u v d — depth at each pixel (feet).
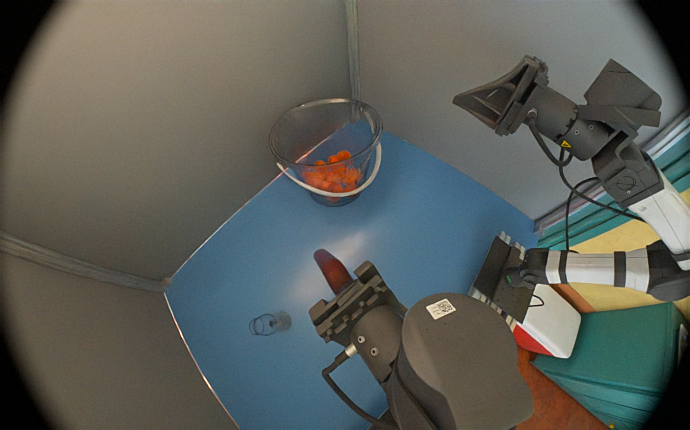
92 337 0.611
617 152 0.310
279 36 1.234
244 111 1.483
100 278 0.948
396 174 2.217
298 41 1.386
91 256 0.883
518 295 1.293
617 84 0.211
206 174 1.546
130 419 0.463
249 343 1.425
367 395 1.184
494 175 1.844
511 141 1.440
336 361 0.508
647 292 0.336
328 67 1.842
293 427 1.064
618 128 0.281
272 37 1.201
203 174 1.520
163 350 1.112
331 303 0.524
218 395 1.175
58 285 0.550
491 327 0.224
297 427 1.064
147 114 0.871
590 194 1.001
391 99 2.138
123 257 1.162
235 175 1.827
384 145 2.483
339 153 2.100
